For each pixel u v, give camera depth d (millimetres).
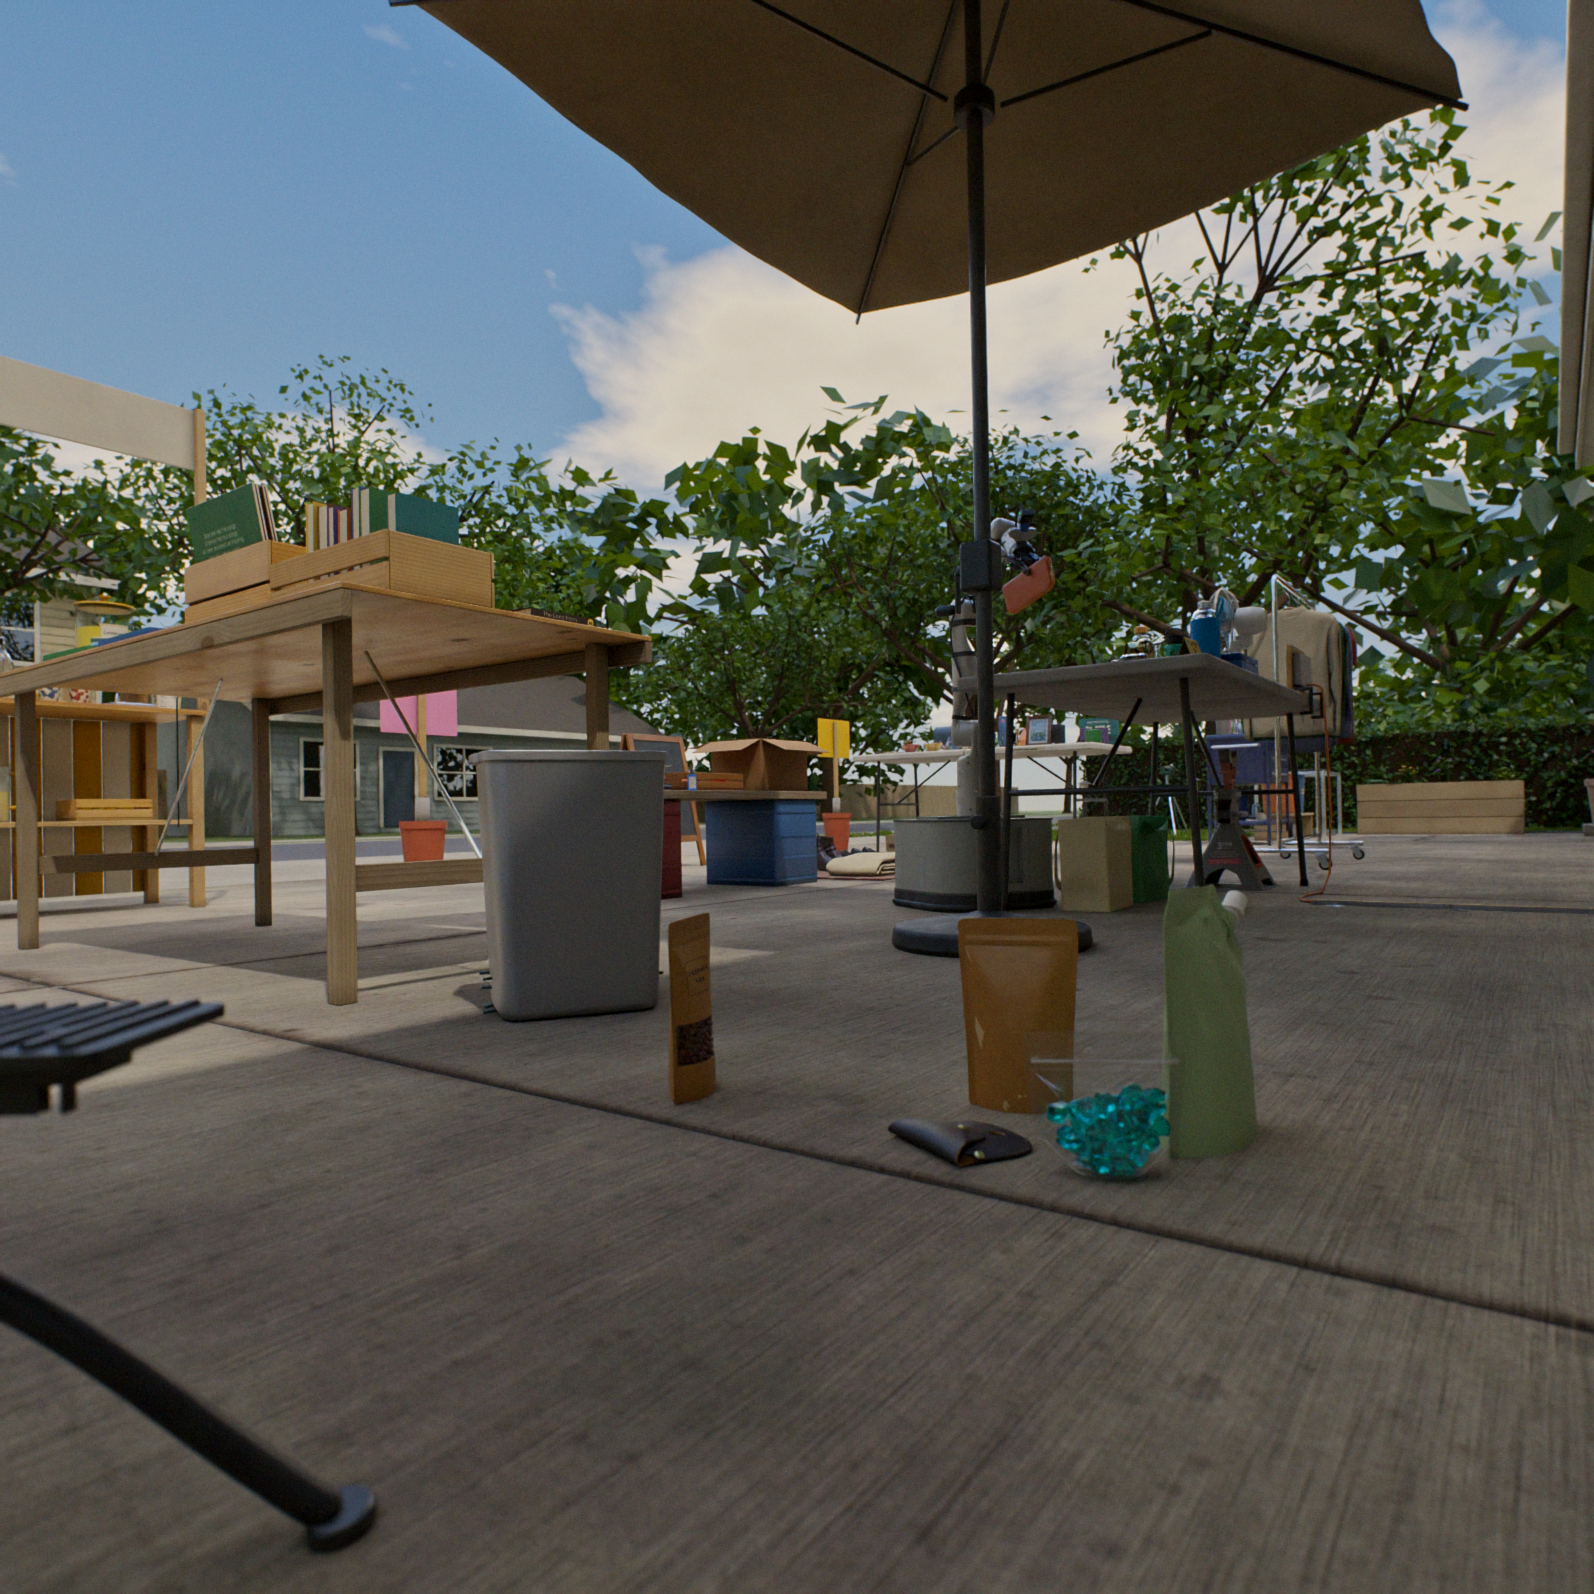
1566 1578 436
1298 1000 1725
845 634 16970
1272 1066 1294
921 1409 567
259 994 1977
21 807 2761
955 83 2880
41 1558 464
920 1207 856
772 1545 464
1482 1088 1178
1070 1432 544
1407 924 2764
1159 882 3627
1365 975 1962
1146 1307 678
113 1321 685
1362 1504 484
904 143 3082
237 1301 710
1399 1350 619
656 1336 652
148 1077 1344
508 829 1647
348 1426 561
